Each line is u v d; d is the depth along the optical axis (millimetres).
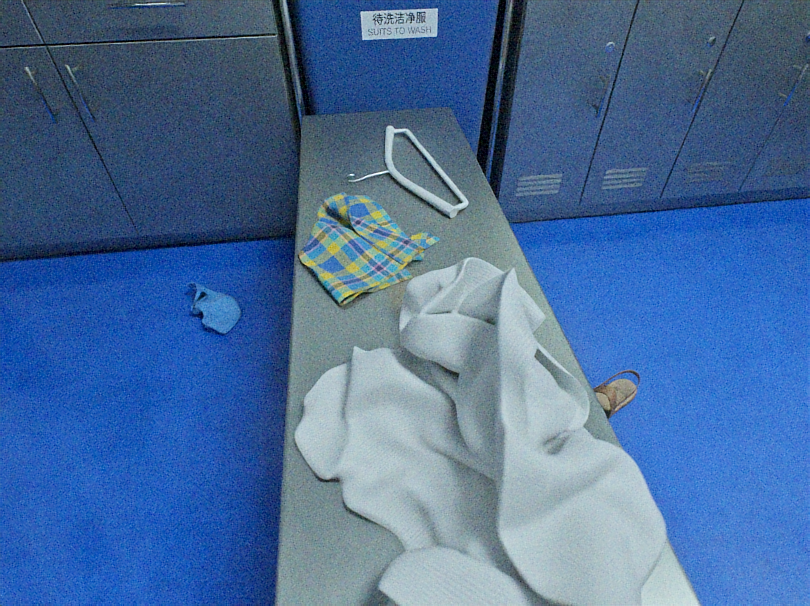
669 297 1433
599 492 436
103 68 1186
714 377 1218
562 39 1258
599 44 1280
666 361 1257
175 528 957
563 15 1218
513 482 405
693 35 1297
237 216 1528
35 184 1366
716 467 1043
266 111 1312
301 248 865
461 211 948
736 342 1303
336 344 698
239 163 1405
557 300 1427
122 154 1340
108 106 1248
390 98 1371
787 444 1082
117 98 1238
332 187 1017
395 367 582
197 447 1086
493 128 1446
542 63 1294
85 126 1279
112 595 872
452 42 1286
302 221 926
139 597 870
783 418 1131
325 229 835
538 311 666
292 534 506
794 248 1601
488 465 474
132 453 1076
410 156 1116
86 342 1318
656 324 1353
